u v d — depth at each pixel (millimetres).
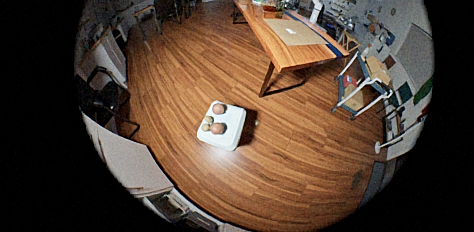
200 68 1358
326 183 401
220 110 529
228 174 542
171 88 1052
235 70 1415
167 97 954
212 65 1428
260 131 884
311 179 485
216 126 437
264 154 719
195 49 1638
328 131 870
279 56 522
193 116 885
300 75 1484
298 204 275
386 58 1340
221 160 632
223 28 2267
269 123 952
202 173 496
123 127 425
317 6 1092
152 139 553
